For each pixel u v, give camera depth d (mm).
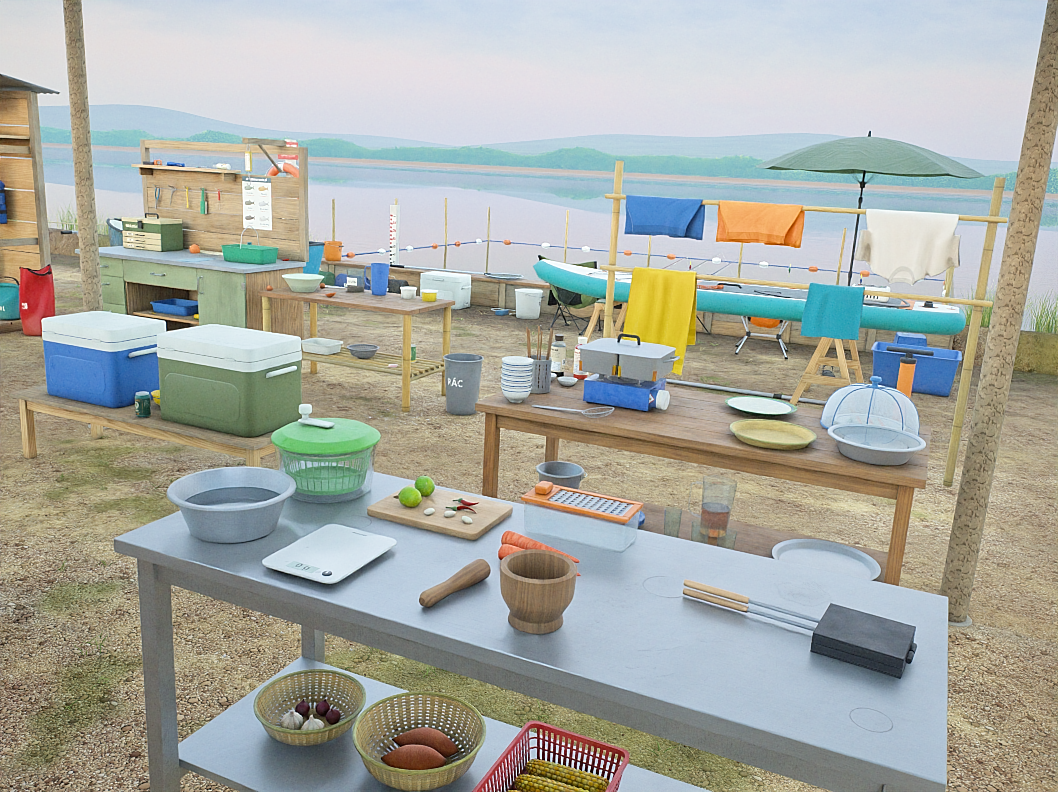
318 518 1990
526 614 1526
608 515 1869
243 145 6916
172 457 4855
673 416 3313
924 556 4056
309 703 2232
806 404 6737
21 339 7584
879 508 4632
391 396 6353
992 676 3080
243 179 6978
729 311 6558
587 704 1476
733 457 3019
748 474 5062
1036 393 7512
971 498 3324
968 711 2865
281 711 2175
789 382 7451
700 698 1377
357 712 2084
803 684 1430
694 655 1500
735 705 1363
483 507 2058
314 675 2247
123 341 4417
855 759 1258
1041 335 8551
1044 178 3040
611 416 3268
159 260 6603
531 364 3363
